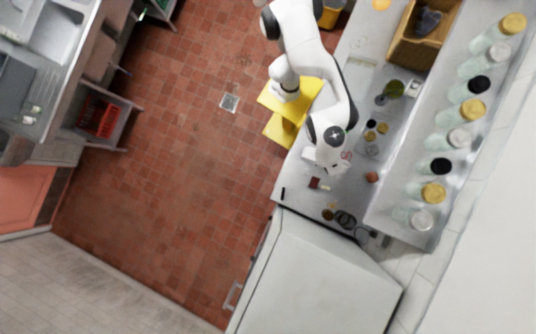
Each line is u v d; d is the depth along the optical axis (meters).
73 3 1.583
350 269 0.755
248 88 2.305
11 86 1.507
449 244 0.667
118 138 2.262
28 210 2.277
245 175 2.277
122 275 2.401
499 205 0.573
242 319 0.804
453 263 0.630
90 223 2.518
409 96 1.220
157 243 2.392
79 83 2.221
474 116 0.639
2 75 1.441
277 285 0.789
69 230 2.555
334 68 0.606
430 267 0.699
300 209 1.305
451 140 0.645
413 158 0.766
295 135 2.201
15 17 1.594
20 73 1.524
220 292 2.274
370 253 1.087
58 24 1.753
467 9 0.758
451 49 0.761
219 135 2.332
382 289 0.739
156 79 2.459
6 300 1.660
